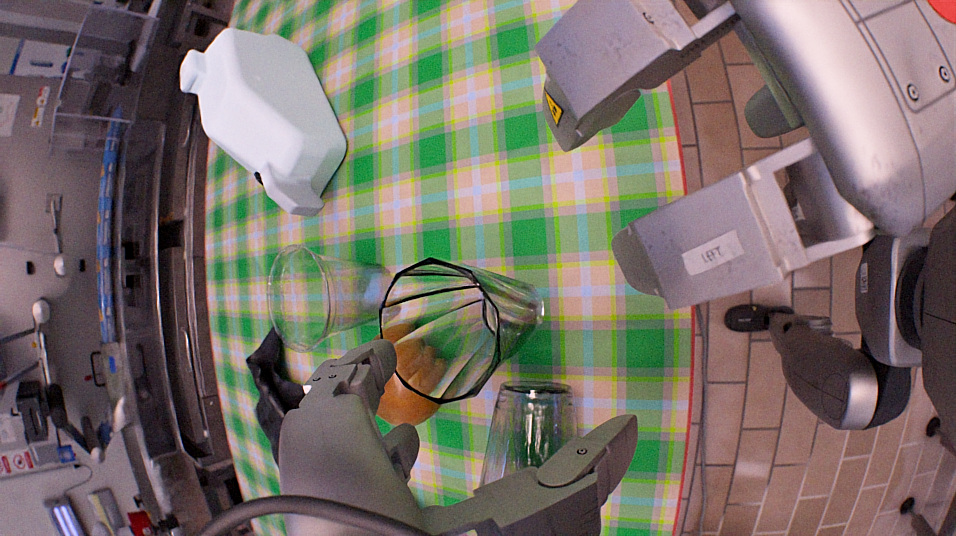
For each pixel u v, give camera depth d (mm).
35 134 626
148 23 840
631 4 74
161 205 988
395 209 405
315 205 387
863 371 277
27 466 1126
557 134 142
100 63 1721
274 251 512
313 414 123
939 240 132
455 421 380
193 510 929
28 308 652
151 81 797
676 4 926
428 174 384
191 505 928
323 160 398
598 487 111
